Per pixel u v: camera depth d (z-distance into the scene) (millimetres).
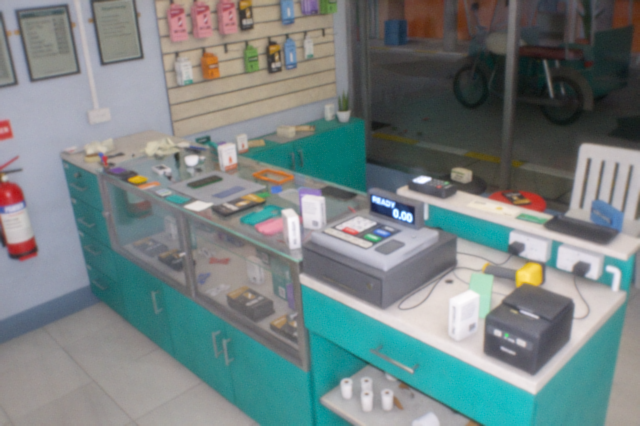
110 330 3258
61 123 3130
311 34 4167
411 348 1594
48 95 3047
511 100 3623
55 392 2782
